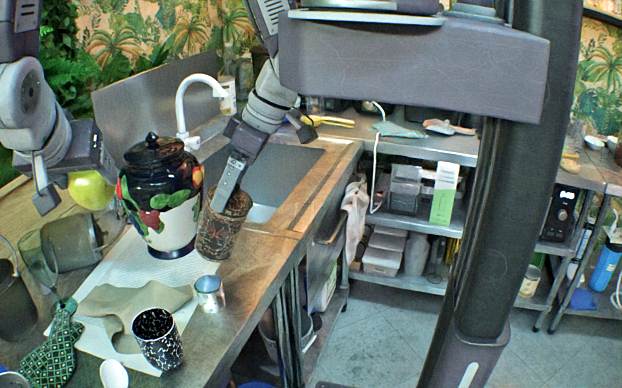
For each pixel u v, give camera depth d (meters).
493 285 0.520
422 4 0.276
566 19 0.326
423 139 1.483
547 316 1.740
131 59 1.447
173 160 0.746
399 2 0.268
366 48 0.317
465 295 0.577
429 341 1.677
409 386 1.467
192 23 1.783
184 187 0.755
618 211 1.771
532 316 1.754
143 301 0.660
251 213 1.567
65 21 1.008
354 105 1.742
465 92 0.312
